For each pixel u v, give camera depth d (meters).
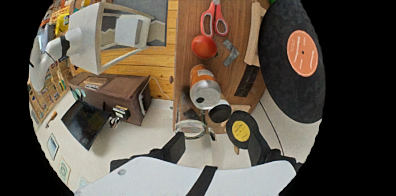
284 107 0.105
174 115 0.387
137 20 0.656
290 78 0.090
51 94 0.690
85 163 0.366
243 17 0.163
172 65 1.131
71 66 1.309
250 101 0.304
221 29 0.197
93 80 1.124
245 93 0.279
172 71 1.174
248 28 0.176
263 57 0.169
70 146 0.402
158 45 1.013
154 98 1.450
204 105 0.183
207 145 0.828
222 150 0.559
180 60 0.260
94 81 1.132
